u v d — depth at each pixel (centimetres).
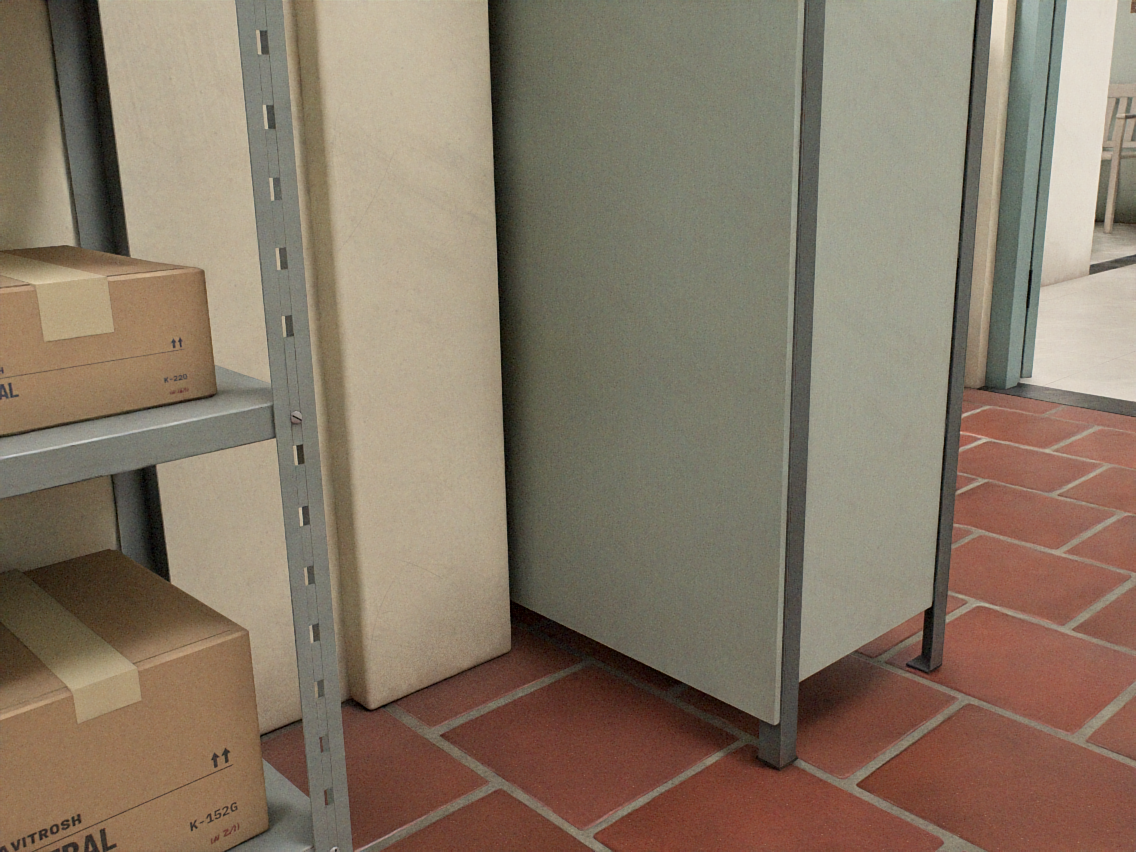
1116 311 391.3
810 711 134.2
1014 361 286.1
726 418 116.6
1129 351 327.2
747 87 106.4
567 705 136.7
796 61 101.8
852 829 112.1
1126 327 362.7
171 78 109.7
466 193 131.0
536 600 148.0
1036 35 262.8
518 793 119.4
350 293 122.8
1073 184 449.7
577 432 135.0
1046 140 277.2
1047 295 427.2
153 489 113.5
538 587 147.1
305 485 85.1
